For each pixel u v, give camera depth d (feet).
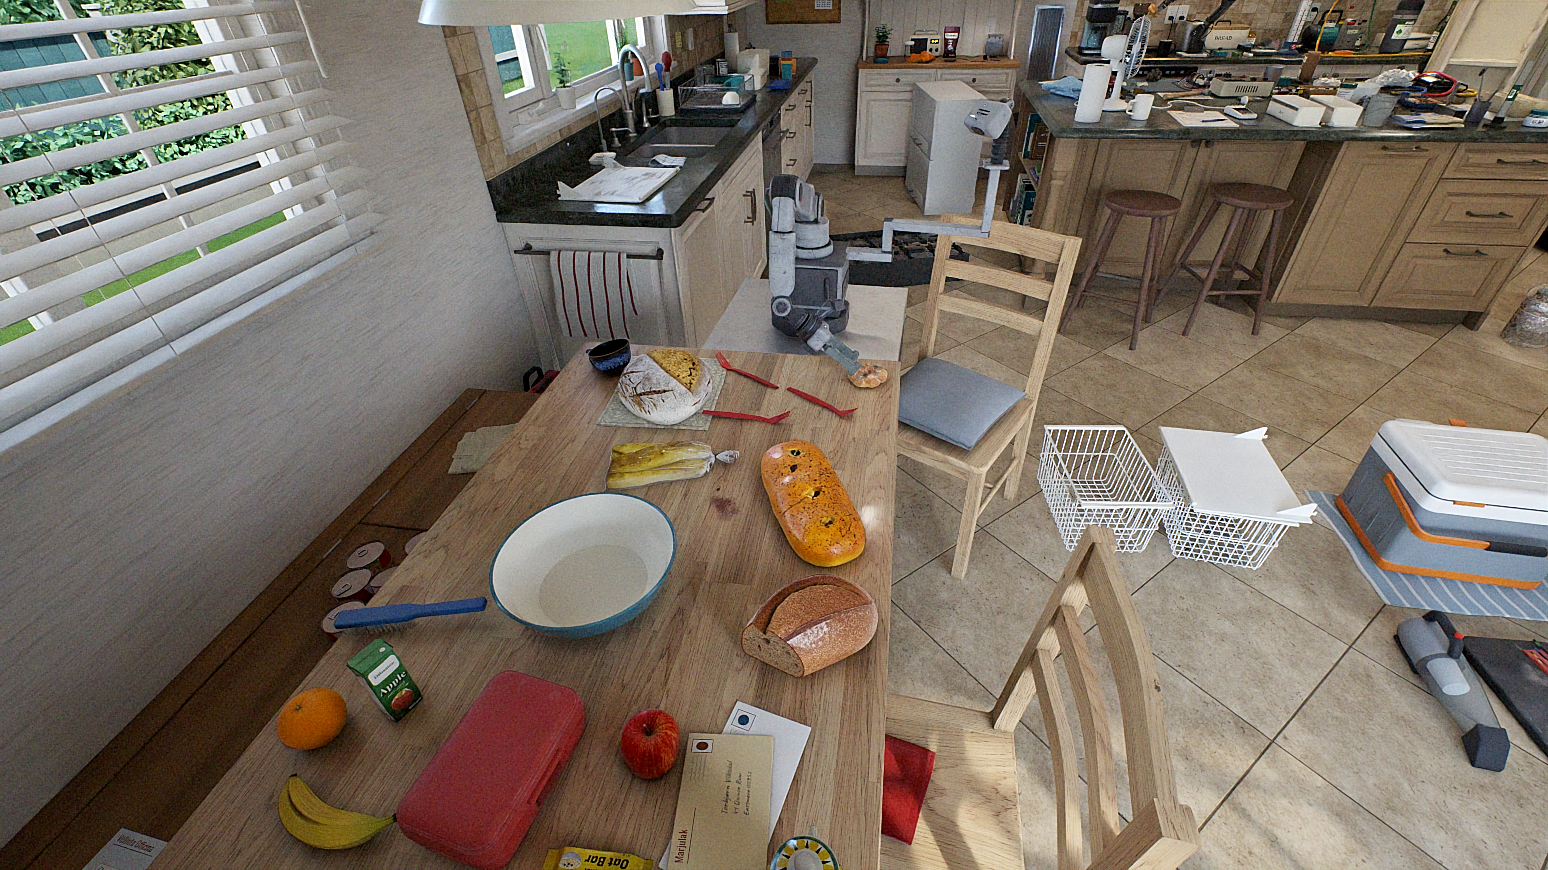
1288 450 8.216
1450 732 5.292
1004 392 6.324
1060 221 11.430
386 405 5.986
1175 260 11.519
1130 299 11.748
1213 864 4.590
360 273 5.573
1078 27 16.660
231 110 4.192
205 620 4.498
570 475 4.342
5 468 3.367
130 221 3.615
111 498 3.885
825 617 3.063
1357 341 10.328
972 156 14.919
